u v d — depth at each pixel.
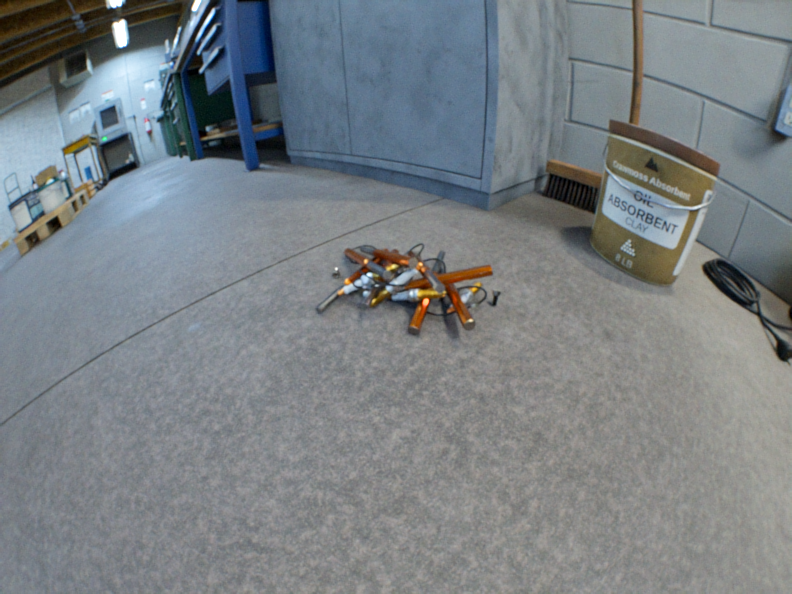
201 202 0.801
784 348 0.145
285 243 0.485
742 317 0.246
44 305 0.411
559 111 0.600
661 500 0.122
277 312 0.337
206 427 0.217
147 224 0.717
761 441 0.100
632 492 0.138
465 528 0.150
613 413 0.196
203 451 0.198
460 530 0.150
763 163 0.206
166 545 0.131
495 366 0.255
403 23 0.440
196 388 0.250
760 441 0.100
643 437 0.170
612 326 0.279
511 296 0.335
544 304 0.320
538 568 0.118
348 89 0.665
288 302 0.351
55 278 0.525
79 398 0.227
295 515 0.163
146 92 3.562
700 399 0.175
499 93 0.406
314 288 0.371
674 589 0.061
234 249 0.487
